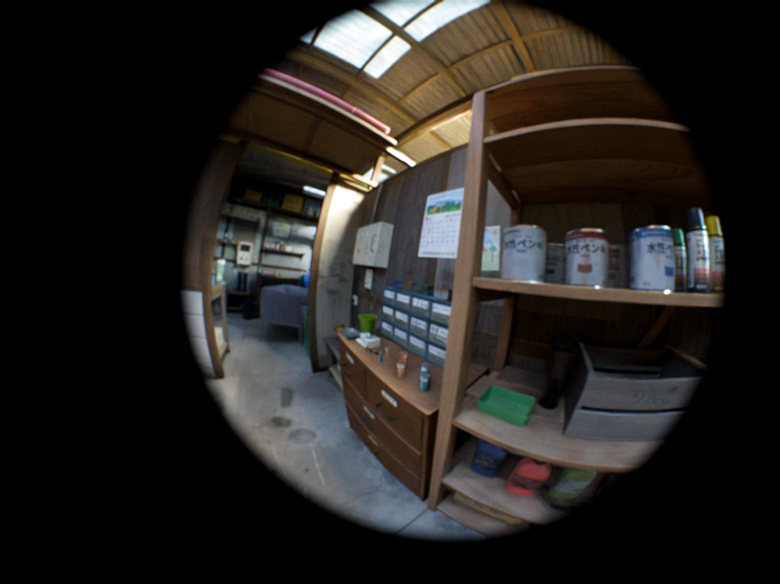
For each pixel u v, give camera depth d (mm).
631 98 191
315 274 1331
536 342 617
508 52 601
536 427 287
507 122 523
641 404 152
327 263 1433
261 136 589
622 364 339
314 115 592
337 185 1421
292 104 442
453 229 932
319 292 1368
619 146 233
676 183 204
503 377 560
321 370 1305
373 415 560
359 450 605
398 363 561
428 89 1049
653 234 187
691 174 135
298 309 1639
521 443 242
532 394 439
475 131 395
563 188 502
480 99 400
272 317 1441
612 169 318
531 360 614
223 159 404
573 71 219
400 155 1166
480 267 387
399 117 1408
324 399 952
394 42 524
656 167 214
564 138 290
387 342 860
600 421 198
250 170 1521
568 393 362
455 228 925
